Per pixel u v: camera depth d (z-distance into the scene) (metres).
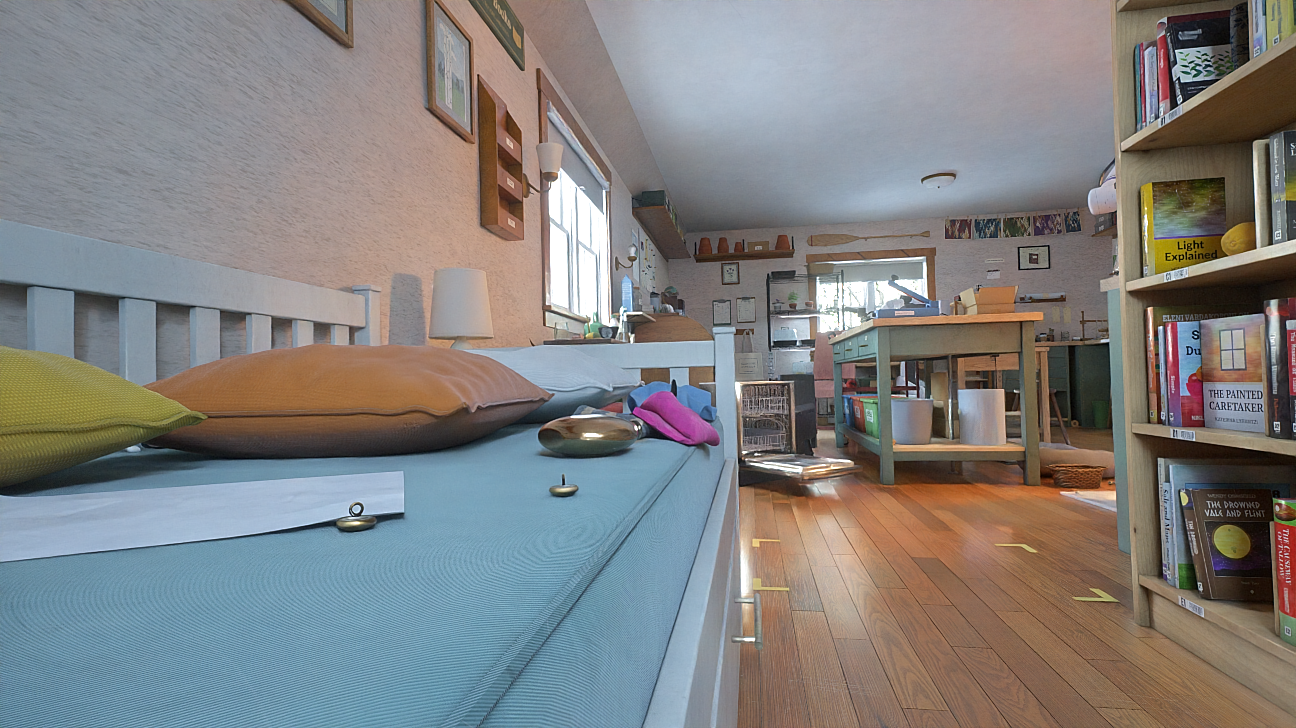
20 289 0.895
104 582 0.249
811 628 1.505
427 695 0.164
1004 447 3.349
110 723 0.144
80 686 0.163
